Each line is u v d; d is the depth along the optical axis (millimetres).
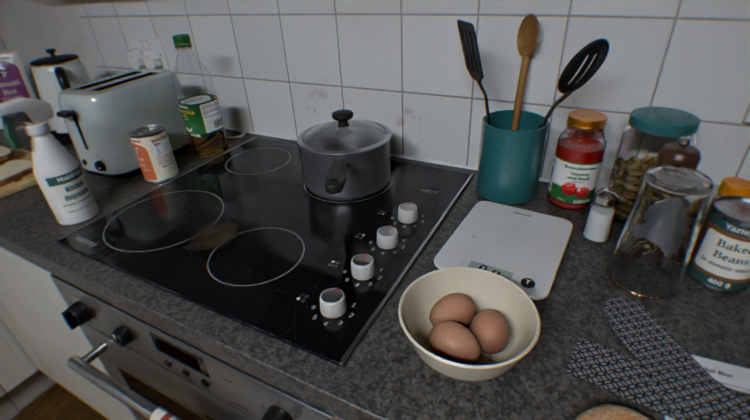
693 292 535
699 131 657
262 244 671
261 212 759
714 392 407
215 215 758
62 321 924
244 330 522
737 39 581
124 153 904
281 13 917
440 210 732
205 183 875
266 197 807
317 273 601
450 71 803
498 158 710
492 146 709
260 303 554
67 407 1447
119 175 917
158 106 956
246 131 1150
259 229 710
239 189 842
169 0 1053
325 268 610
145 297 585
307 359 479
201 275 611
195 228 724
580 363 451
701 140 662
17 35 1495
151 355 660
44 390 1502
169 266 634
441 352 426
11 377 1335
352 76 911
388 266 607
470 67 681
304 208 763
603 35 657
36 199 868
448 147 885
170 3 1056
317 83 963
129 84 900
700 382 418
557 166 703
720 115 634
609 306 521
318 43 910
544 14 682
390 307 544
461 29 658
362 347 490
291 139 1083
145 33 1155
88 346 920
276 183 857
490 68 765
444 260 593
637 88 670
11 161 987
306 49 932
